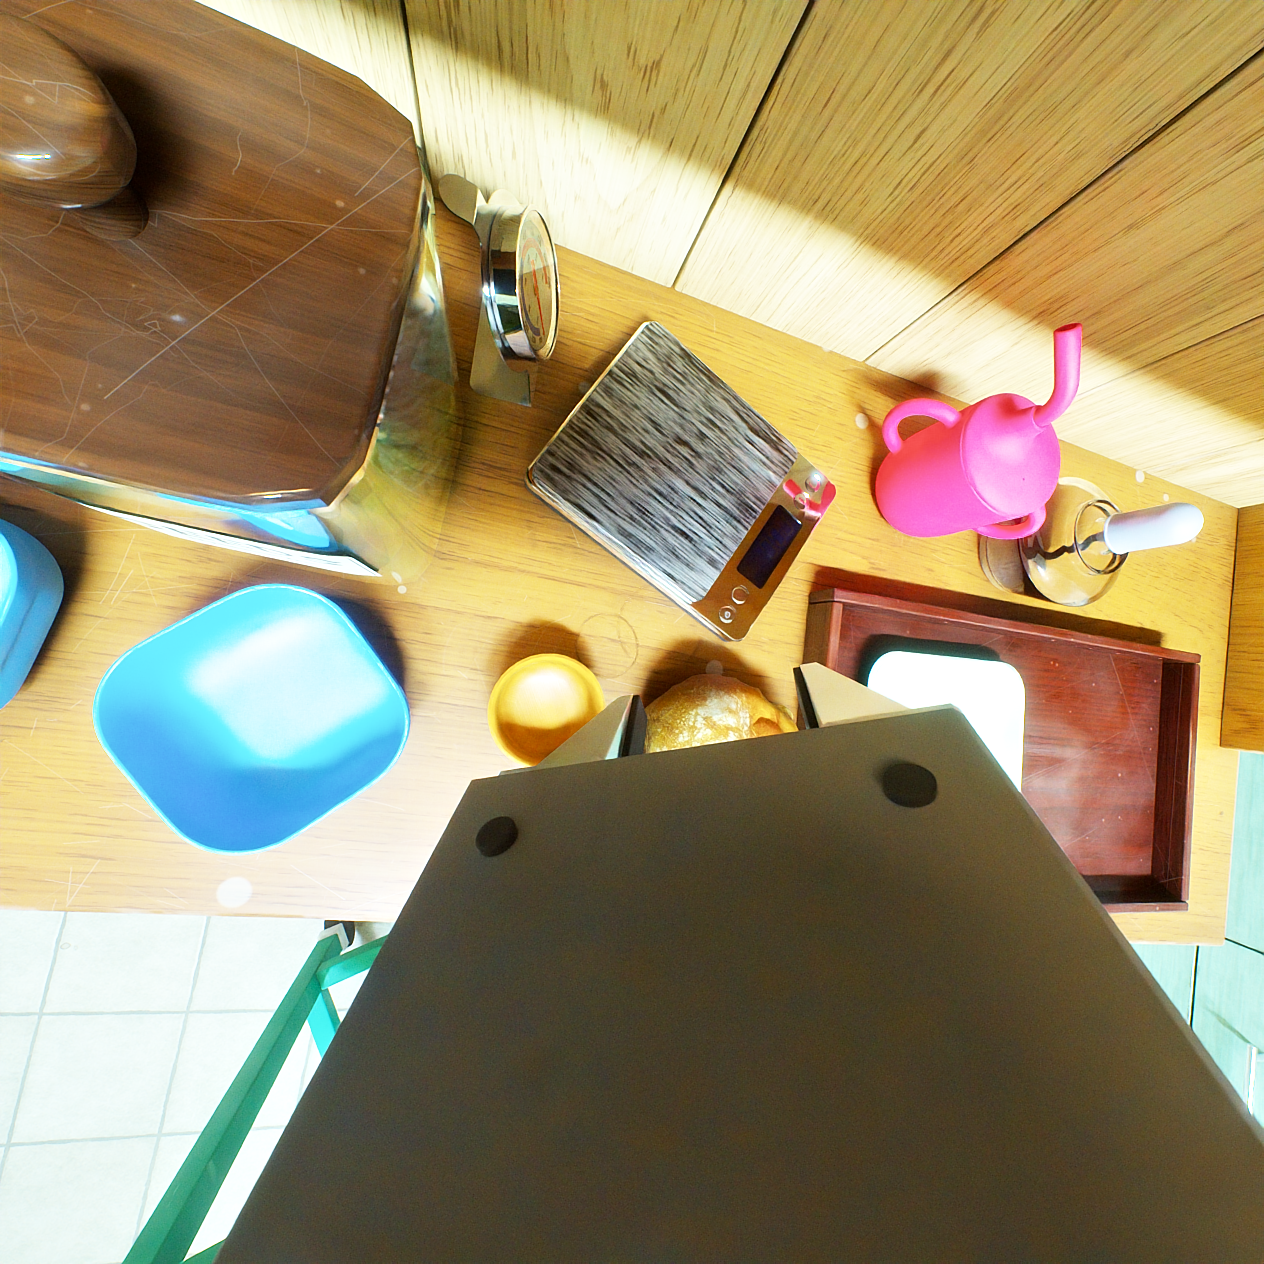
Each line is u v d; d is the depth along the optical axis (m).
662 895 0.061
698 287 0.318
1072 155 0.213
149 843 0.241
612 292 0.312
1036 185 0.227
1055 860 0.052
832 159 0.230
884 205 0.247
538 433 0.297
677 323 0.323
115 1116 0.862
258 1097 0.578
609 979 0.054
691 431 0.301
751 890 0.058
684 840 0.067
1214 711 0.455
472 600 0.284
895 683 0.347
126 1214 0.863
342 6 0.204
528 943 0.060
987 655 0.376
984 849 0.055
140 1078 0.873
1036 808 0.385
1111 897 0.388
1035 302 0.288
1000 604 0.390
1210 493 0.456
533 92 0.224
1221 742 0.454
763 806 0.068
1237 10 0.165
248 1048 0.917
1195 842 0.443
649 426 0.294
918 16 0.179
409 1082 0.050
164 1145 0.879
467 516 0.285
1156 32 0.173
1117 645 0.384
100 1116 0.857
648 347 0.295
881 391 0.365
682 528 0.298
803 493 0.327
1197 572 0.454
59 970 0.848
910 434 0.371
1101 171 0.217
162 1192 0.877
